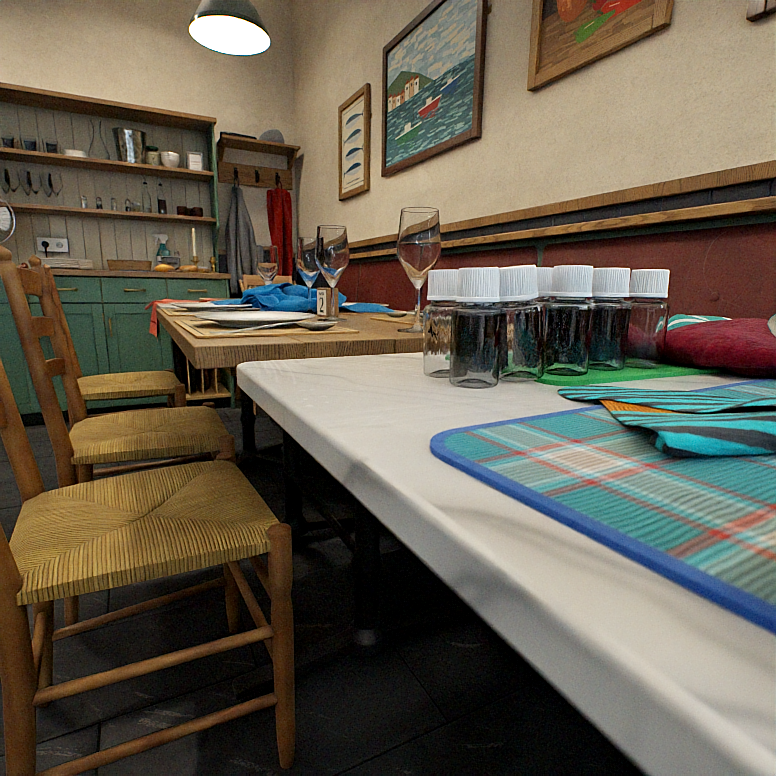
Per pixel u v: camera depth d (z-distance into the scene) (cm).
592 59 132.0
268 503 188.2
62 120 298.6
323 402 31.2
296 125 360.7
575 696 10.9
